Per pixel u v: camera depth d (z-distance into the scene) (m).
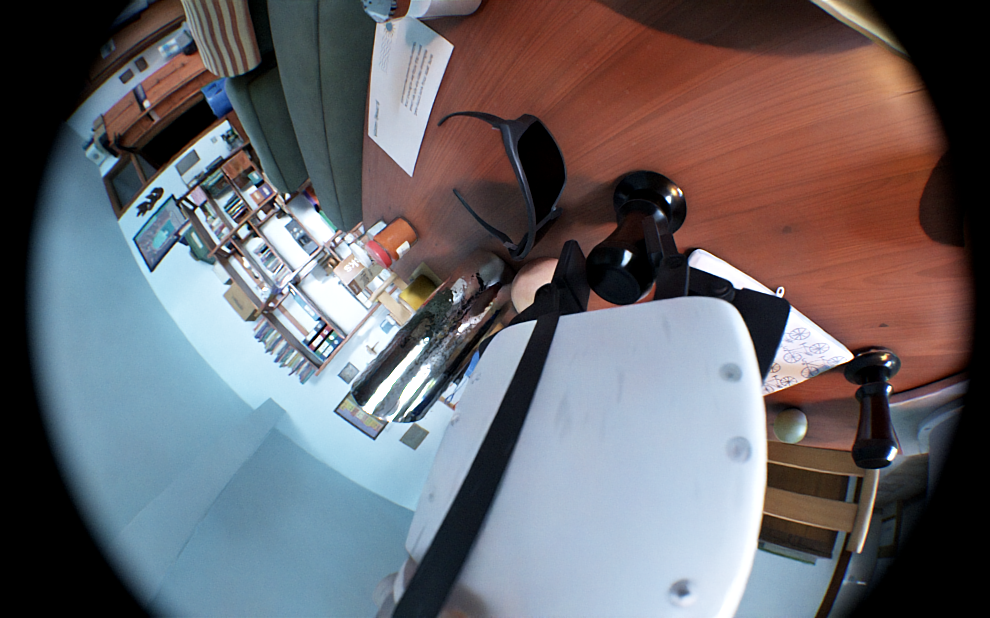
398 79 0.201
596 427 0.051
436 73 0.176
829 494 0.351
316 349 2.224
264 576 0.545
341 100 0.285
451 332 0.315
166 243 1.356
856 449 0.057
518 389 0.070
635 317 0.071
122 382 0.508
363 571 1.130
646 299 0.247
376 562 1.315
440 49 0.153
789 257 0.111
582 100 0.139
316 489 1.672
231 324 1.827
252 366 1.916
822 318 0.109
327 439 2.241
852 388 0.101
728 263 0.154
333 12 0.139
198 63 1.062
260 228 2.050
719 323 0.052
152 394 0.734
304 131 0.334
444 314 0.320
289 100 0.274
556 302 0.118
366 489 2.332
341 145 0.391
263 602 0.394
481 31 0.128
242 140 1.706
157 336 1.067
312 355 2.231
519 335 0.099
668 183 0.140
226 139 1.656
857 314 0.080
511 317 0.523
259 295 2.029
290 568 0.731
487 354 0.102
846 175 0.053
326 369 2.356
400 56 0.174
